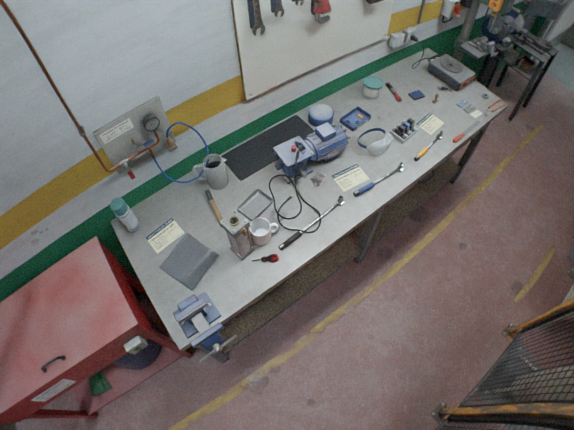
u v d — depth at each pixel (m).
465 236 2.409
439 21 2.010
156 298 1.322
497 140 2.907
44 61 0.838
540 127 3.016
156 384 1.944
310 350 2.049
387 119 1.792
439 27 2.066
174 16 1.022
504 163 2.762
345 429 1.791
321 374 1.970
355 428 1.790
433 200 2.579
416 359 1.984
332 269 2.079
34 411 1.215
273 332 2.114
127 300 1.330
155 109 1.242
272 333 2.111
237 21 1.169
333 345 2.059
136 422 1.813
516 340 1.814
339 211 1.506
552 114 3.134
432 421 1.773
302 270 2.082
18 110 0.881
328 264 2.097
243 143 1.719
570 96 3.325
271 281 1.352
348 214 1.497
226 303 1.309
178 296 1.326
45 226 1.266
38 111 0.934
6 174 0.990
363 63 1.870
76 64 0.920
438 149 1.680
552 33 3.340
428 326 2.088
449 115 1.812
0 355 1.160
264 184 1.590
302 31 1.397
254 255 1.411
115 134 1.200
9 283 1.307
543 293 2.134
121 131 1.209
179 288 1.343
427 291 2.211
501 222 2.458
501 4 1.662
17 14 0.700
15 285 1.341
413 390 1.885
